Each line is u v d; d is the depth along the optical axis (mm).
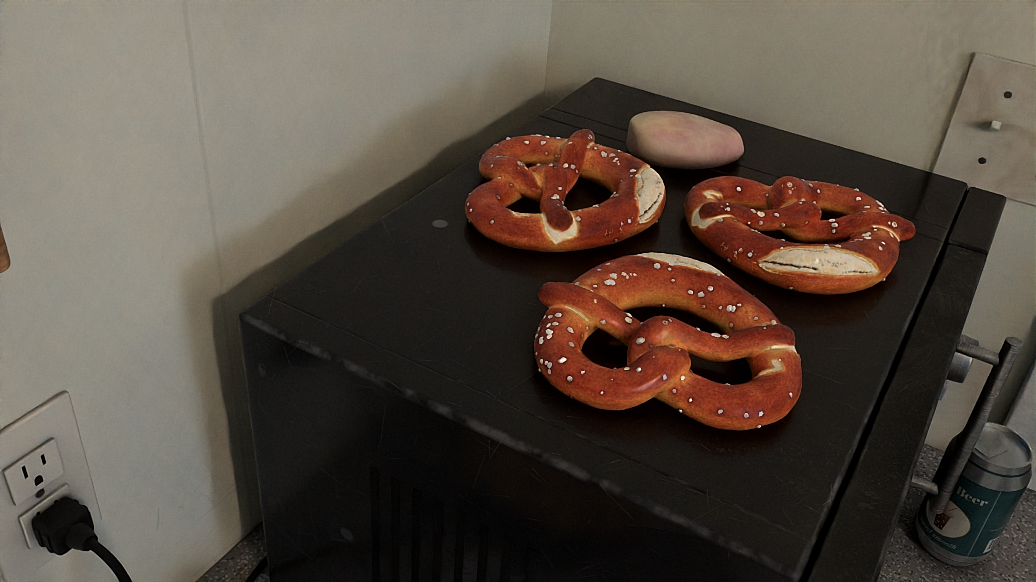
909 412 549
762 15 853
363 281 614
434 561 592
